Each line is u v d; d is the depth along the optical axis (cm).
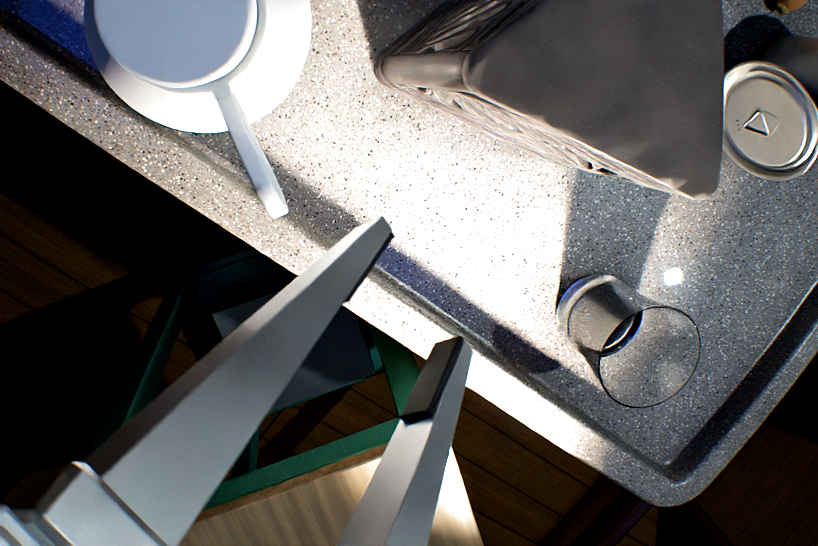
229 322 120.9
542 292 53.9
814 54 43.2
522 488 176.7
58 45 41.9
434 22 41.2
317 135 46.7
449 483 54.6
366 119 46.9
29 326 140.2
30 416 129.6
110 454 10.0
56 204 132.8
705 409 60.9
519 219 51.4
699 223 54.1
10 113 125.2
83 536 8.4
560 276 53.6
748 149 49.4
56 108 40.5
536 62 27.5
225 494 54.8
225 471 10.9
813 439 126.3
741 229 55.0
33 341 141.5
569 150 35.8
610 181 51.5
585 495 180.3
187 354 148.3
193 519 10.1
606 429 59.3
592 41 27.6
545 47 27.4
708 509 141.0
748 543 126.1
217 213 44.4
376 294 48.3
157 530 9.6
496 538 181.1
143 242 138.3
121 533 8.9
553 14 27.0
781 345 58.8
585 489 180.4
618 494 171.9
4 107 124.6
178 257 140.6
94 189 133.1
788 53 46.2
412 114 47.3
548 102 28.2
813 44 44.2
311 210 48.4
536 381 56.4
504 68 27.4
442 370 17.7
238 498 53.4
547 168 50.3
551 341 55.6
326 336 125.0
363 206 49.0
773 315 58.7
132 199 135.0
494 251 51.9
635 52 28.1
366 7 44.4
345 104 46.3
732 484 139.2
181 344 147.3
